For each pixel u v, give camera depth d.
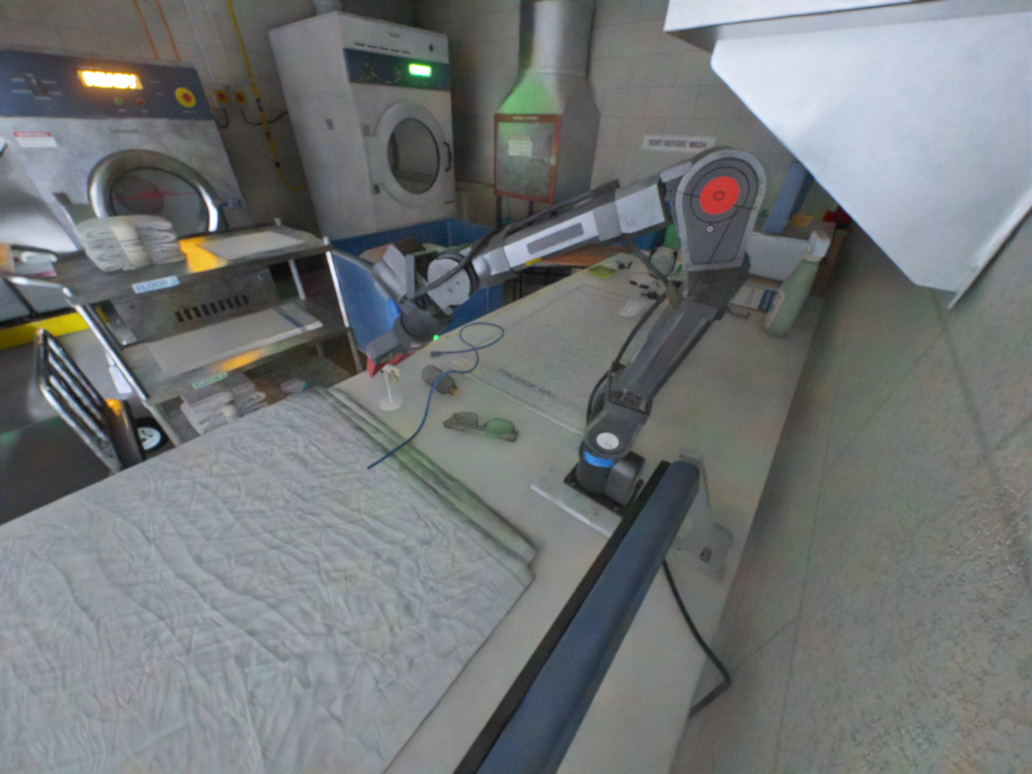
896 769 0.154
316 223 4.112
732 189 0.276
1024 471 0.167
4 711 0.332
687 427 0.675
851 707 0.198
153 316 2.300
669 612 0.417
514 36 3.459
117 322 2.828
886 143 0.314
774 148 2.615
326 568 0.443
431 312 0.461
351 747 0.317
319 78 2.814
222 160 2.255
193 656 0.368
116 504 0.510
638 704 0.350
